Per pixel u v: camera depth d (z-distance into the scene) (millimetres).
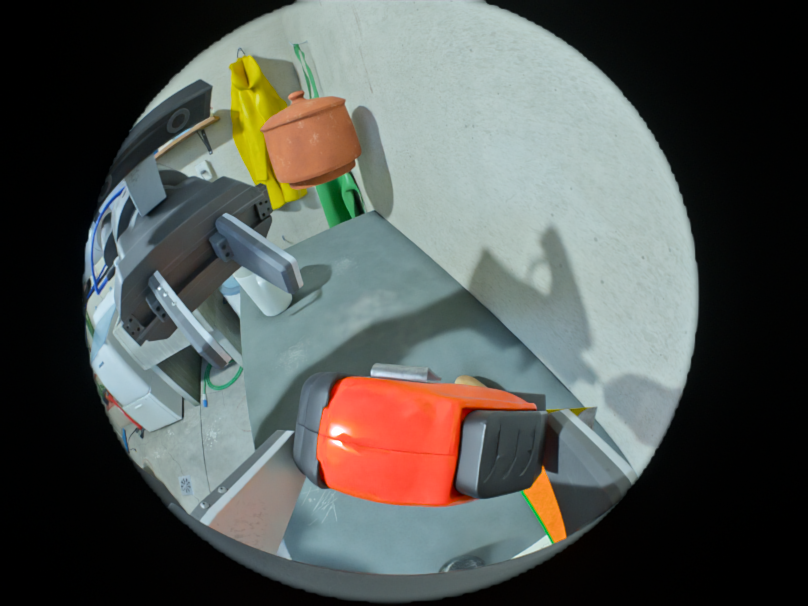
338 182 1217
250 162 1380
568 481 55
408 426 60
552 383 437
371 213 1053
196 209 124
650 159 139
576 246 301
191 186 146
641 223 192
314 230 1826
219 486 50
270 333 690
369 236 927
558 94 204
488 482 52
